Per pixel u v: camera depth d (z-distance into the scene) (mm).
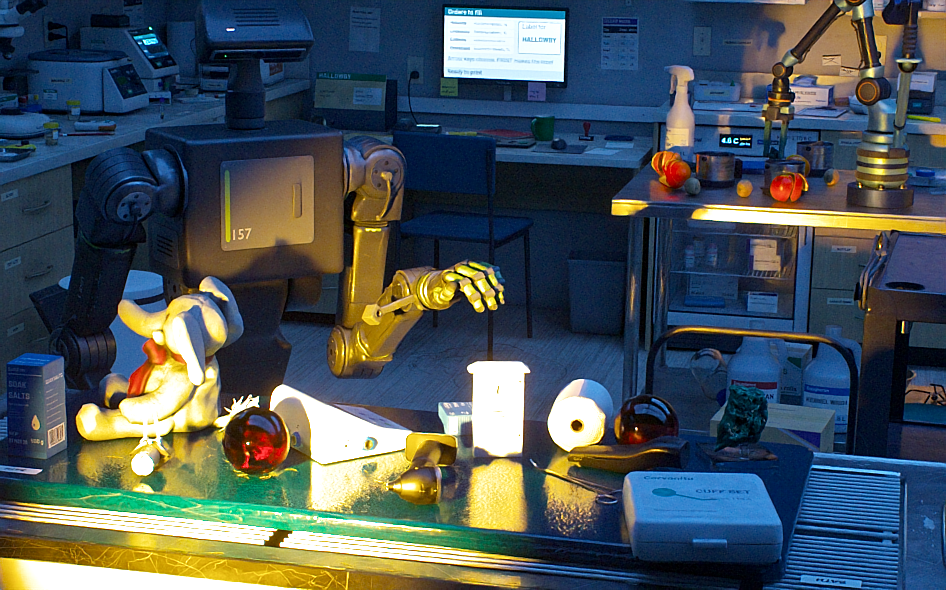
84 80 6185
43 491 2314
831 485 2461
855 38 6991
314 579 2118
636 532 2063
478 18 7214
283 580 2127
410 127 7180
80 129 5827
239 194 2825
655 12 7147
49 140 5499
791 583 2112
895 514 2353
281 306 2973
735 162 5179
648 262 6768
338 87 7320
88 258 2830
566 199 7377
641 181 5103
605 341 6973
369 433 2436
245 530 2247
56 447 2430
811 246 6618
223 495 2278
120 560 2173
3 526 2240
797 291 6667
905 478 2490
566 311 7461
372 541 2226
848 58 7014
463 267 2647
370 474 2370
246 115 2858
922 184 5087
